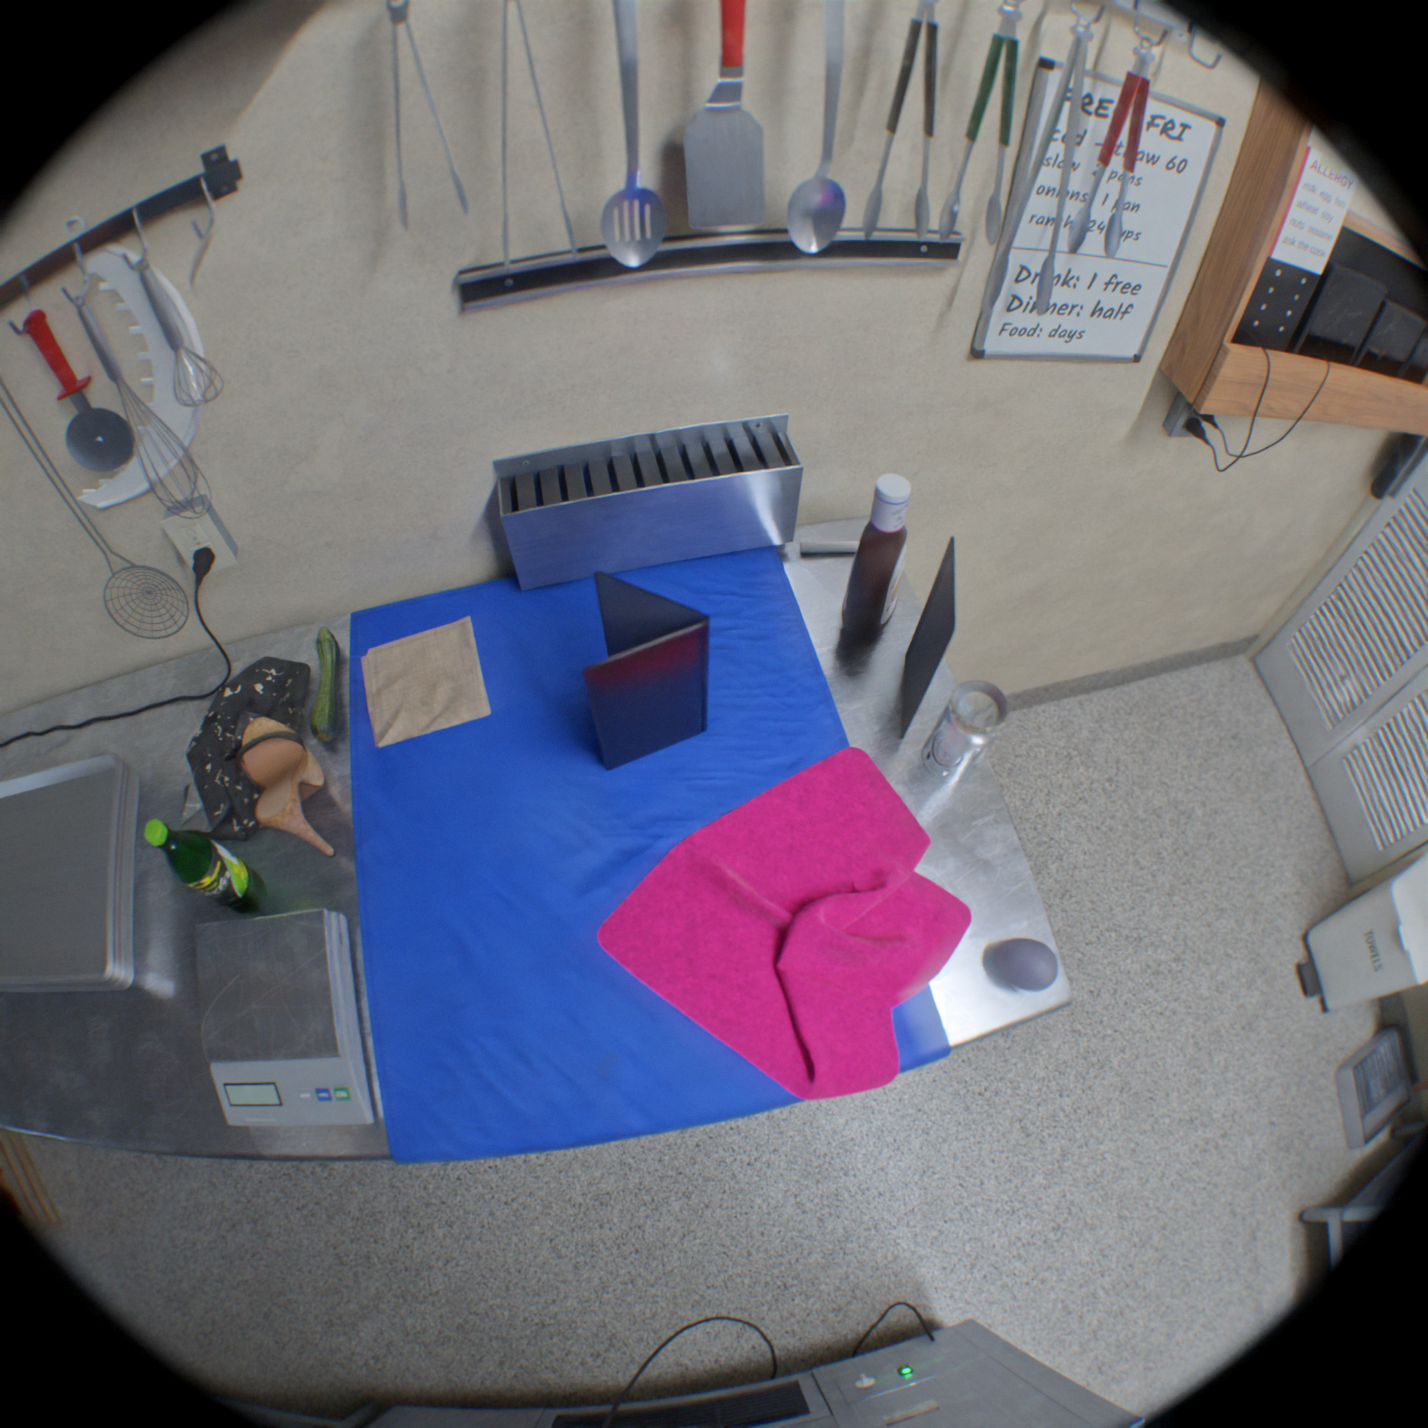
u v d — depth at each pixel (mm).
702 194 606
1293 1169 1277
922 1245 1327
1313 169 522
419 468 891
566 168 595
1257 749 1926
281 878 847
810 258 733
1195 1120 1408
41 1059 681
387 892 844
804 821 890
